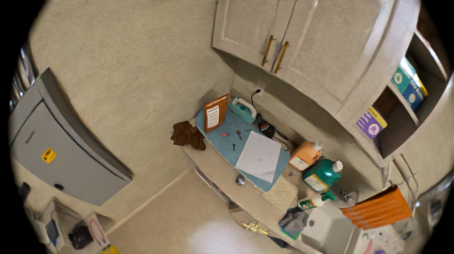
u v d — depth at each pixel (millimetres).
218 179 694
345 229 613
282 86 815
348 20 189
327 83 357
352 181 707
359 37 195
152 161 863
